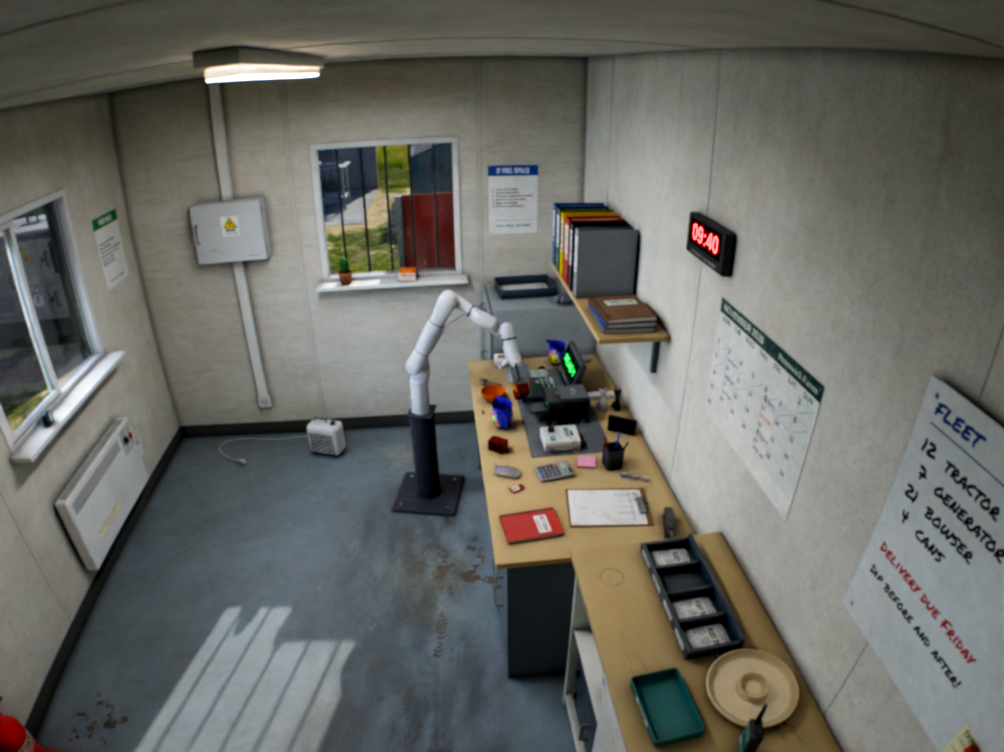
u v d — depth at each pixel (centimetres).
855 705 118.1
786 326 150.9
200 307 362.6
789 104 137.2
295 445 398.1
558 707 228.6
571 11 92.4
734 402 183.5
